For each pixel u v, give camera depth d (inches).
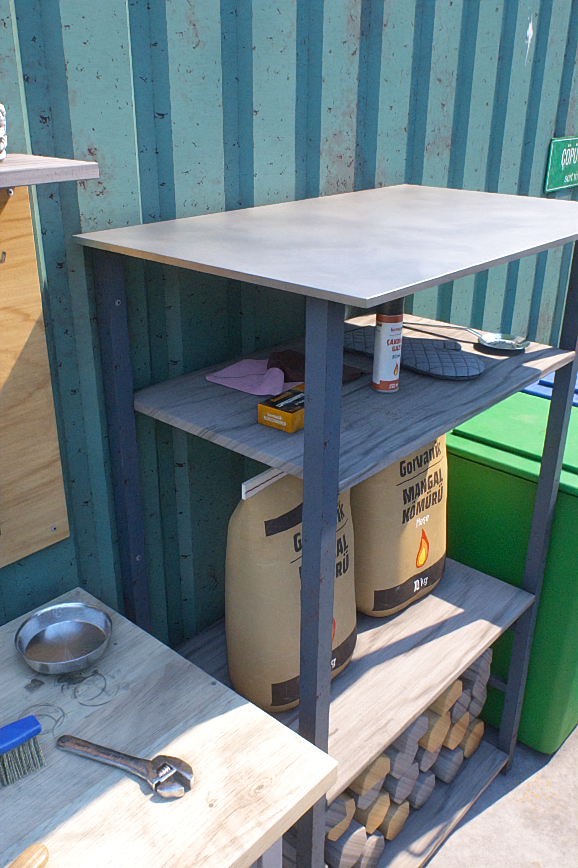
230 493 68.04
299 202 62.99
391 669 65.67
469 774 81.22
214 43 53.52
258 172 59.94
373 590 69.63
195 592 68.22
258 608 56.30
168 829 38.00
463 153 81.16
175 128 53.06
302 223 53.80
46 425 50.79
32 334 48.19
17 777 40.59
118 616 53.02
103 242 47.33
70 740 42.64
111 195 50.76
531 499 75.73
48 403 50.44
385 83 68.33
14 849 36.97
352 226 52.80
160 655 49.46
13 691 46.49
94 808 39.07
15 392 48.42
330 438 42.07
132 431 55.59
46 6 44.68
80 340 52.72
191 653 67.38
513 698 80.96
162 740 43.11
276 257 43.48
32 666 47.36
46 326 49.85
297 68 61.07
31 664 47.24
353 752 57.55
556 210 59.79
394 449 47.80
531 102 89.96
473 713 81.60
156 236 49.09
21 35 44.35
